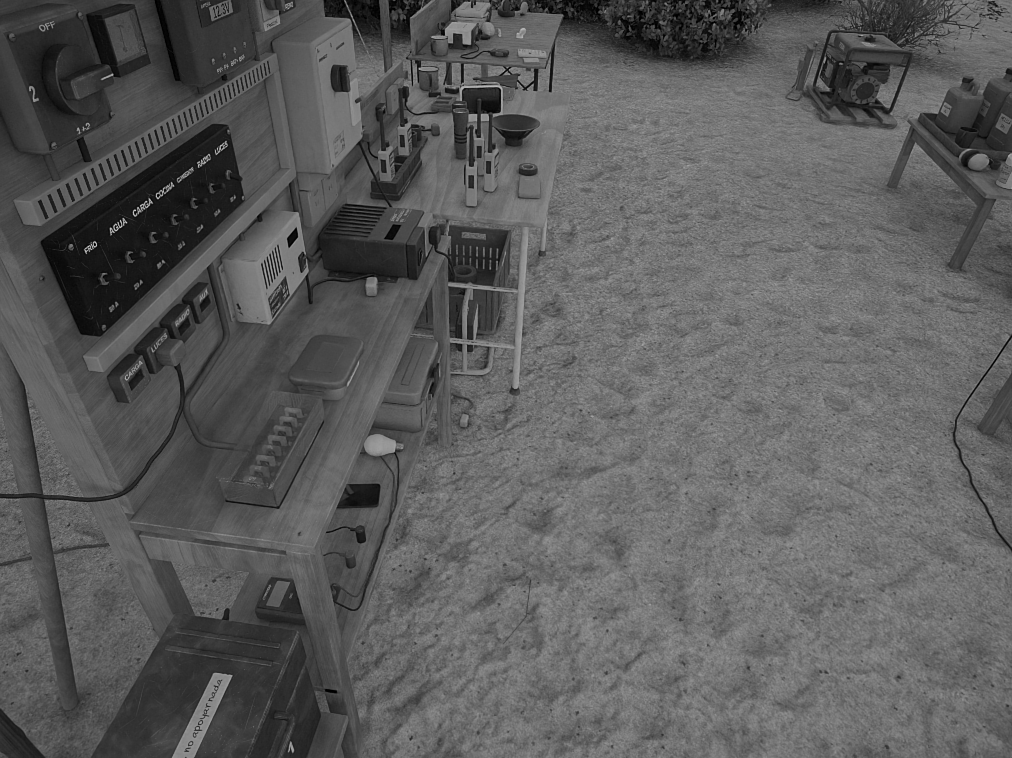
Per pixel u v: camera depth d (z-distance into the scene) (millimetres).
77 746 1499
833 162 4467
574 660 1693
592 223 3639
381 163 1981
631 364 2664
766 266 3324
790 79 6052
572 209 3769
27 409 953
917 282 3247
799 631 1776
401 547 1945
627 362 2673
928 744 1561
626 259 3335
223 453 1165
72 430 928
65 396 887
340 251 1613
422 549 1942
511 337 2782
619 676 1665
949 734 1580
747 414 2451
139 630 1720
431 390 1898
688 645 1735
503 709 1593
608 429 2364
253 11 1138
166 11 941
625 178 4142
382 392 1308
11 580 1821
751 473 2220
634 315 2942
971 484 2209
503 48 3566
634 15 6588
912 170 4399
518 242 3440
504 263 2934
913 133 3929
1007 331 2935
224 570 1867
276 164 1370
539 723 1570
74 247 805
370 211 1705
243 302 1243
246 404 1266
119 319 945
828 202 3955
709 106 5346
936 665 1713
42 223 764
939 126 3808
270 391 1298
